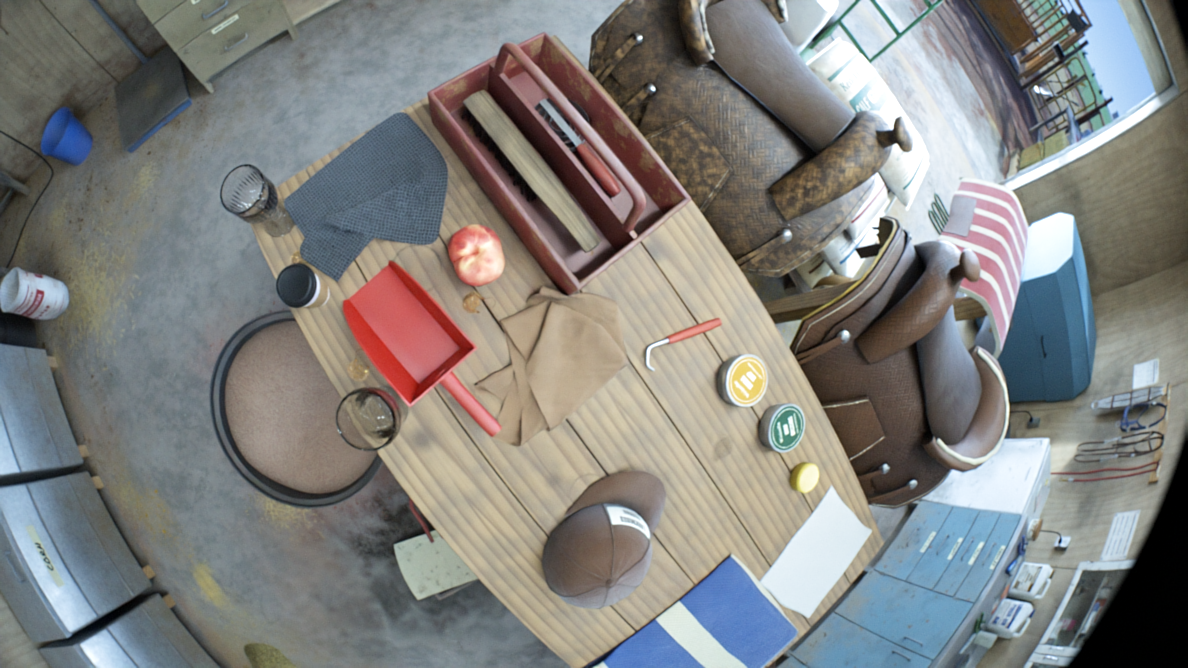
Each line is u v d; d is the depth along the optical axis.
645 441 0.669
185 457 1.243
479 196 0.745
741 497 0.654
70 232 1.374
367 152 0.740
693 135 0.825
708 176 0.831
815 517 0.649
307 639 1.096
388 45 1.789
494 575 0.582
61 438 0.990
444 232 0.723
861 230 1.265
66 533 0.697
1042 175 1.508
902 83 2.254
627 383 0.691
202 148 1.573
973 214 1.090
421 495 0.609
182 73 1.570
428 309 0.670
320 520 1.271
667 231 0.768
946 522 1.099
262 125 1.630
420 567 1.244
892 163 1.353
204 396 1.326
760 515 0.647
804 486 0.637
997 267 0.885
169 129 1.575
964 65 2.642
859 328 0.711
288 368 1.102
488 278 0.648
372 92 1.719
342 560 1.237
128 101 1.499
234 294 1.445
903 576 1.058
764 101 0.741
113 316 1.330
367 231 0.695
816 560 0.622
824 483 0.671
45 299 1.116
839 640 1.010
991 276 0.875
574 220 0.668
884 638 0.817
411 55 1.785
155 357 1.326
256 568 1.164
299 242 0.689
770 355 0.730
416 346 0.668
